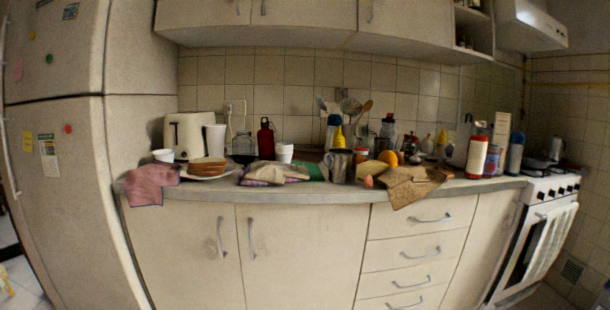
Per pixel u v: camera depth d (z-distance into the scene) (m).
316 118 1.173
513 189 0.717
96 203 0.525
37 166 0.475
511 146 0.729
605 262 0.548
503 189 0.685
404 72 1.168
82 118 0.474
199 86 1.085
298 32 0.848
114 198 0.588
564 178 0.698
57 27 0.405
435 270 0.744
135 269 0.647
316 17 0.768
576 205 0.662
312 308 0.719
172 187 0.571
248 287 0.675
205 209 0.609
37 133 0.456
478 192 0.670
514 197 0.727
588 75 0.763
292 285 0.687
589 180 0.781
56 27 0.404
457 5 0.808
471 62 0.995
